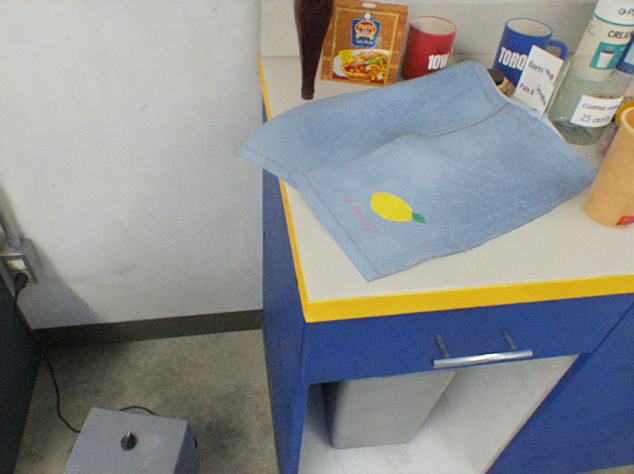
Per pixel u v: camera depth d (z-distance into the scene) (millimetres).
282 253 834
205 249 1312
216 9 896
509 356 663
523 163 748
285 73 906
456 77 816
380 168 707
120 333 1496
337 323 623
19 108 967
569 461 1159
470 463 1219
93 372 1452
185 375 1464
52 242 1214
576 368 834
